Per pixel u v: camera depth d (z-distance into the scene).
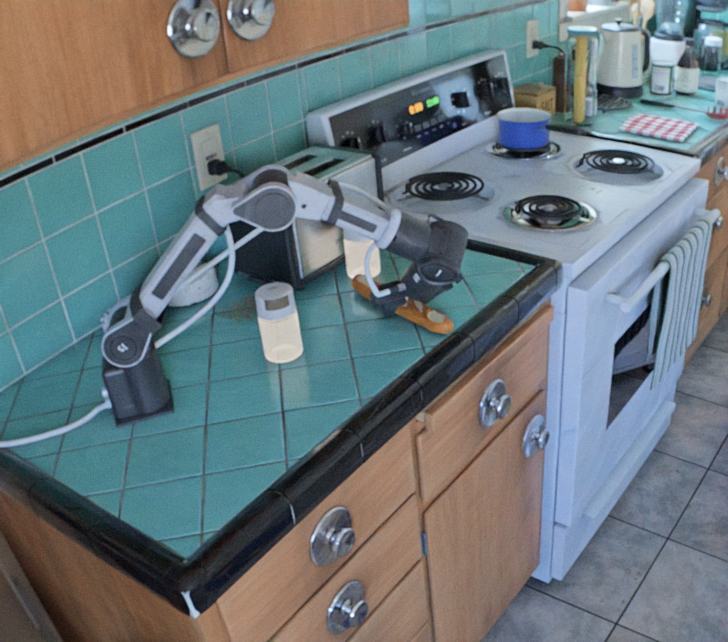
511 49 2.127
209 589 0.886
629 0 2.665
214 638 0.970
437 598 1.505
